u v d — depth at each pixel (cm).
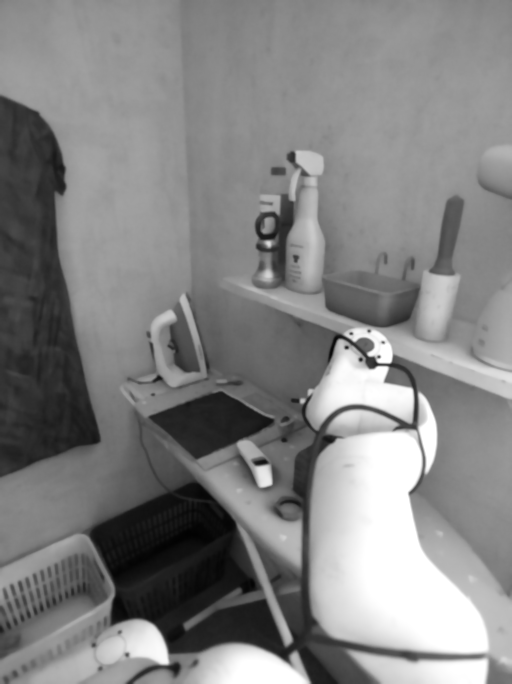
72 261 125.3
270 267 92.5
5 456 122.7
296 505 82.3
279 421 102.3
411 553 28.5
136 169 128.1
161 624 148.3
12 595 141.9
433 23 69.2
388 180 81.9
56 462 142.3
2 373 115.5
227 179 121.9
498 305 56.4
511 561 79.8
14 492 136.7
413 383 45.1
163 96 126.2
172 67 125.2
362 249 90.3
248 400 118.7
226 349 143.9
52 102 109.9
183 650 140.5
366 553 27.2
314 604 27.8
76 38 108.8
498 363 57.2
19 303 111.2
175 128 131.4
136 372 150.1
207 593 159.6
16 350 114.2
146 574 165.9
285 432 103.2
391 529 29.2
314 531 30.8
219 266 135.6
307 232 86.2
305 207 85.4
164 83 125.3
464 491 84.3
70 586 154.4
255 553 113.3
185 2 118.7
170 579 144.1
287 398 123.1
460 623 27.9
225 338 142.7
